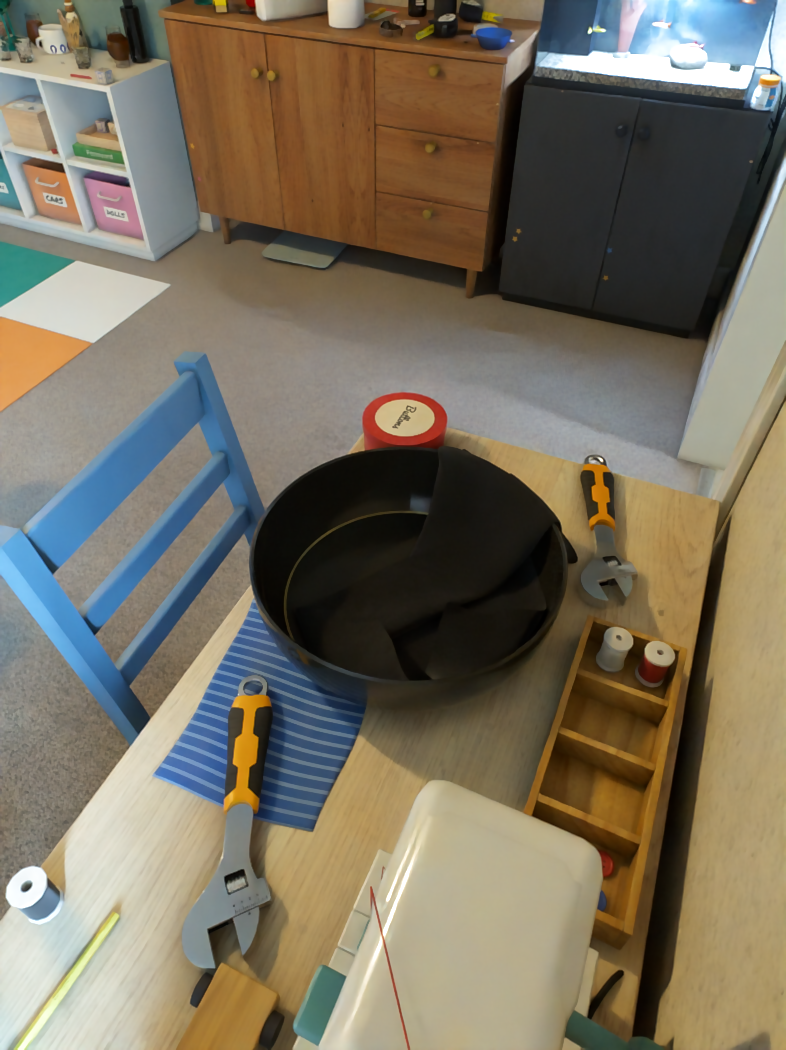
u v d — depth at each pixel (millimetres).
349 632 762
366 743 694
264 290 2784
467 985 313
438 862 347
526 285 2625
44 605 760
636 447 2146
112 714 911
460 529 855
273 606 777
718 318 2435
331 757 683
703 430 2017
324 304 2715
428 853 350
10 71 2596
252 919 574
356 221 2669
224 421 996
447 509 861
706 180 2178
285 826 640
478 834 356
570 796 653
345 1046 300
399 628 762
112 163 2721
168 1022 543
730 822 521
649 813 610
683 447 2078
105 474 818
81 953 573
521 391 2339
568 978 318
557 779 663
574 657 716
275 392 2328
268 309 2686
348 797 658
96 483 808
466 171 2386
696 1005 476
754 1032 375
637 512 913
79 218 2979
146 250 2884
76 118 2750
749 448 882
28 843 1351
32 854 1337
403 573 822
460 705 723
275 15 2353
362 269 2906
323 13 2449
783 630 539
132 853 624
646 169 2222
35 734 1500
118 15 2674
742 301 1750
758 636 605
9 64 2620
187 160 2925
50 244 3027
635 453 2127
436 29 2234
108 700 882
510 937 325
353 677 643
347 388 2346
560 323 2628
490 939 325
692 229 2281
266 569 789
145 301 2708
